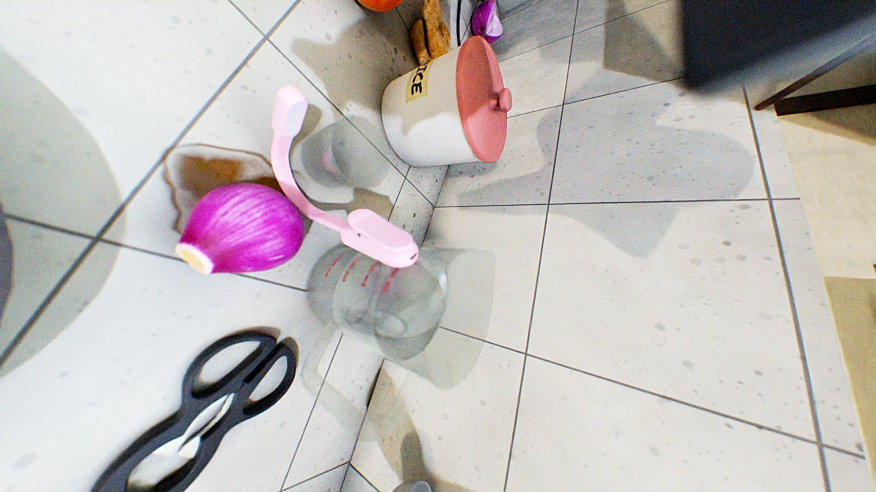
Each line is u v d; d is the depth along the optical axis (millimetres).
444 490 237
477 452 237
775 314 182
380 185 314
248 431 204
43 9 114
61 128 122
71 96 123
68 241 126
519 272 297
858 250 178
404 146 312
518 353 258
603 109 340
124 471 139
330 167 253
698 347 195
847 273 176
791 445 154
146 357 152
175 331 163
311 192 238
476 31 481
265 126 201
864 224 182
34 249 118
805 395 160
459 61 231
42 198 119
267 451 217
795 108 232
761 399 168
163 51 150
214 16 169
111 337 140
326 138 247
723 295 201
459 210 390
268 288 211
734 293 198
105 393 139
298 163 226
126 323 145
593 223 279
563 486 198
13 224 112
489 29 481
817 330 169
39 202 118
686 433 179
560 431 214
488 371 265
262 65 196
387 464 274
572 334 242
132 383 148
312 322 247
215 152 175
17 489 116
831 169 204
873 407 148
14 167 112
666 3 367
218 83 174
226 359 188
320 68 237
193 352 172
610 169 297
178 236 162
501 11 616
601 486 188
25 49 111
